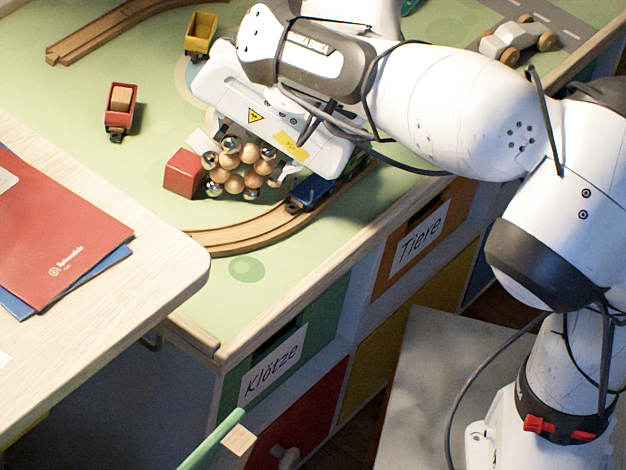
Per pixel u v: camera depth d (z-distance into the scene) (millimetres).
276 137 1801
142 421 1889
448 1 2266
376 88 1420
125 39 2086
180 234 1589
